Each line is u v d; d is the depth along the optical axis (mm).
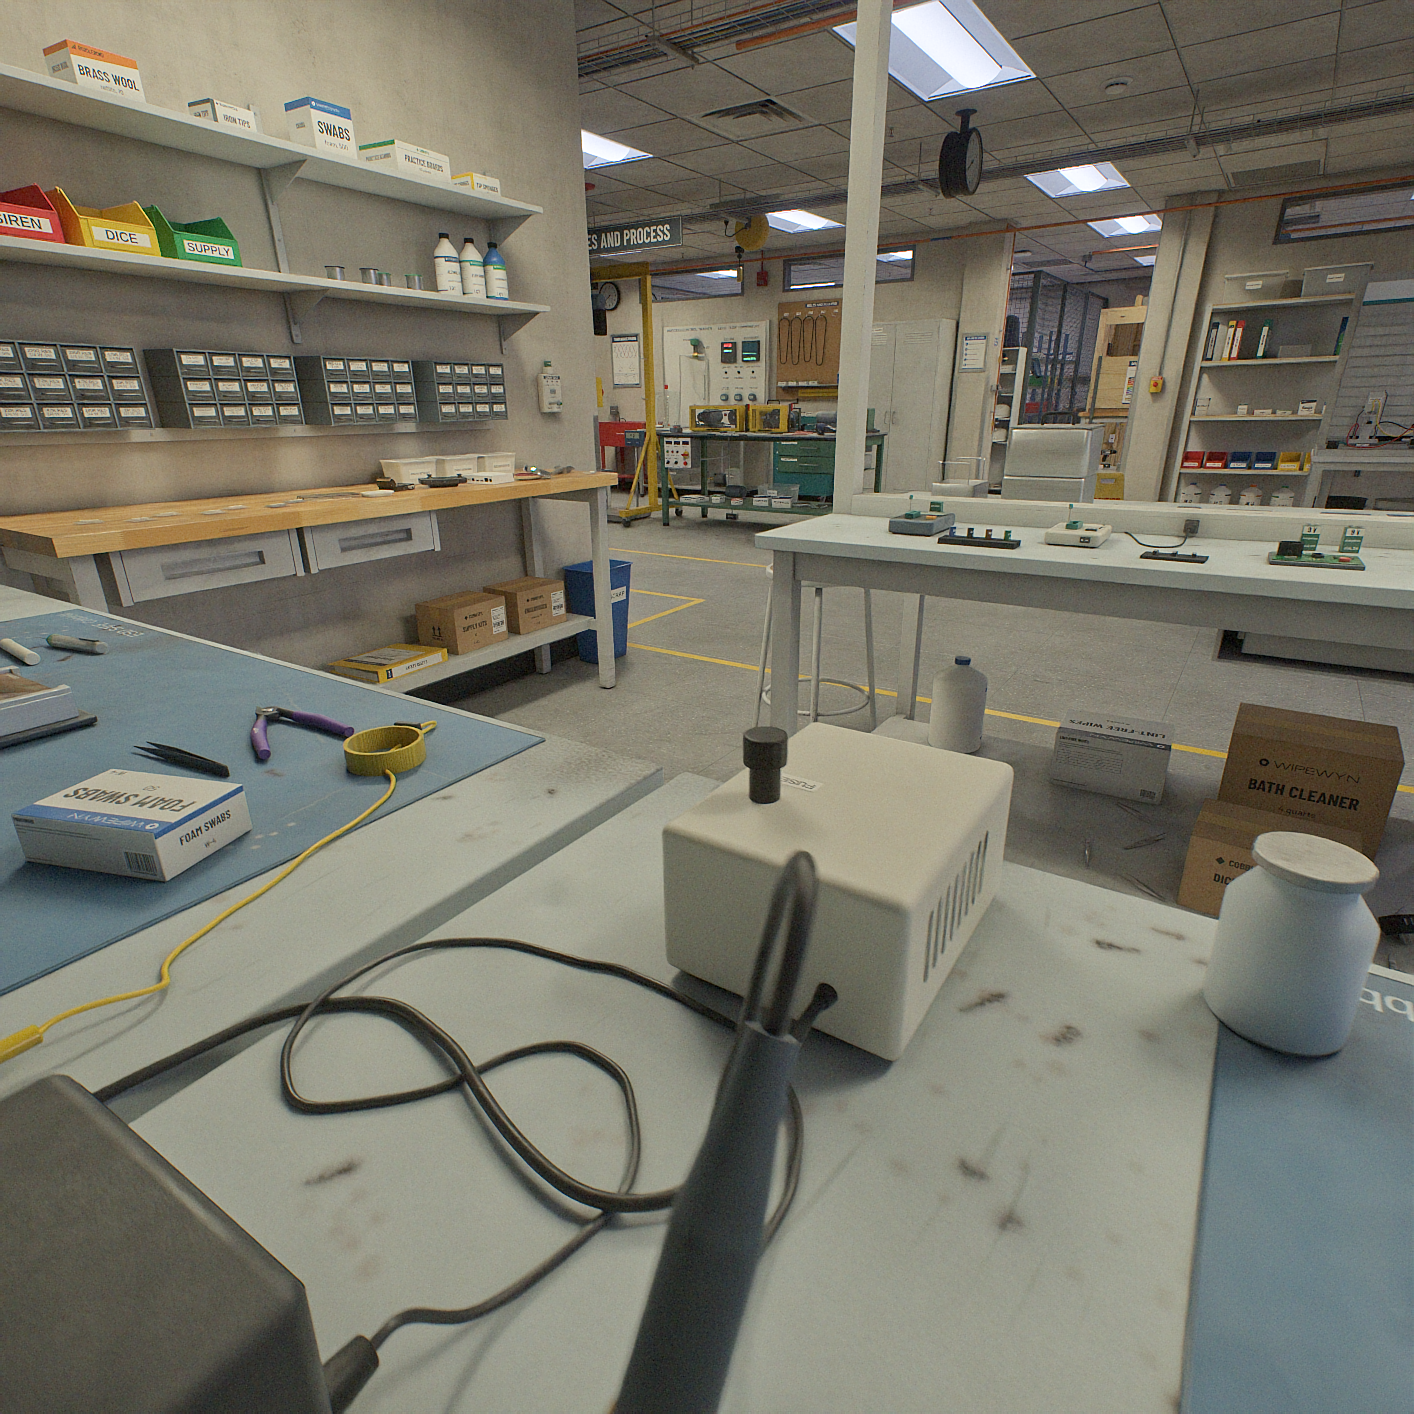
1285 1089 366
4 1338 178
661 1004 418
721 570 5989
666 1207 309
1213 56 4146
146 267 2127
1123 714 3246
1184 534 1710
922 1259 297
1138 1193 321
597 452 3909
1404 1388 261
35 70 2058
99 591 1937
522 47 3176
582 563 3916
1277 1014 379
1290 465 6936
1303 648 1413
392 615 3135
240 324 2518
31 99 1961
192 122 2106
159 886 522
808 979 384
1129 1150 338
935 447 8508
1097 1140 343
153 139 2233
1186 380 7485
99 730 767
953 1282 289
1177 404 7571
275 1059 388
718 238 8486
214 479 2532
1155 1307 283
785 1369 265
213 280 2346
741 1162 129
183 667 942
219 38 2357
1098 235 8769
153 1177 212
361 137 2725
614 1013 412
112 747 730
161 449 2403
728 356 9709
